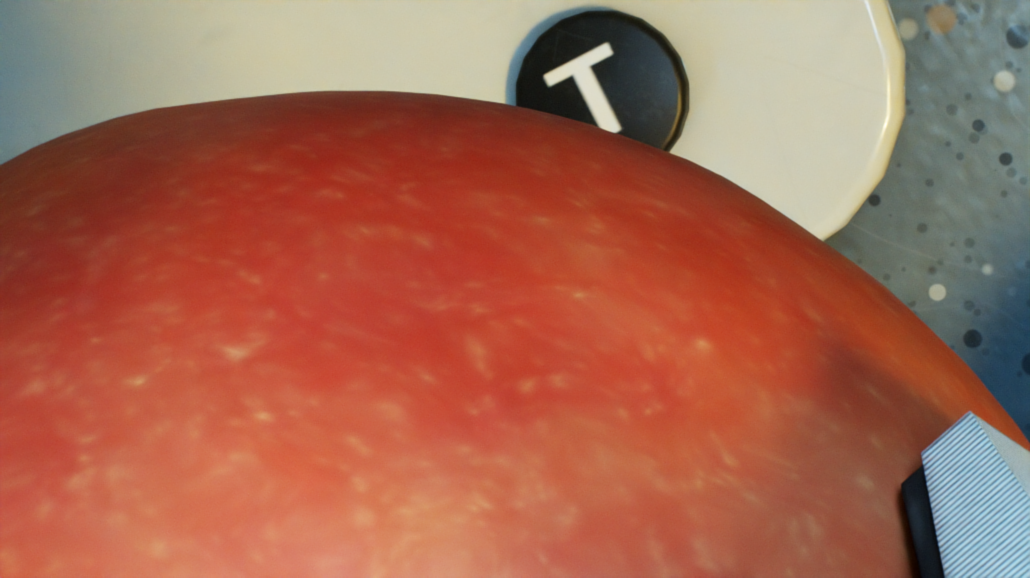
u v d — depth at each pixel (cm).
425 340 13.4
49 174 14.9
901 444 14.3
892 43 30.6
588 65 30.9
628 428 13.4
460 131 15.0
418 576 12.6
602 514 13.0
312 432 12.9
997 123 32.2
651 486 13.2
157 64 32.1
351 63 31.7
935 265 32.5
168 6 32.0
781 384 14.0
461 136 14.9
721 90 30.9
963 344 32.5
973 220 32.3
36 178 14.9
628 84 30.8
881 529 13.8
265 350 13.3
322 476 12.8
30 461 13.0
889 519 13.9
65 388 13.2
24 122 32.5
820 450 13.9
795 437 13.8
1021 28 32.0
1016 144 32.1
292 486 12.8
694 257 14.5
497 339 13.5
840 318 14.8
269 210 14.1
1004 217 32.3
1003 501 12.9
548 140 15.1
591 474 13.1
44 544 12.7
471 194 14.4
